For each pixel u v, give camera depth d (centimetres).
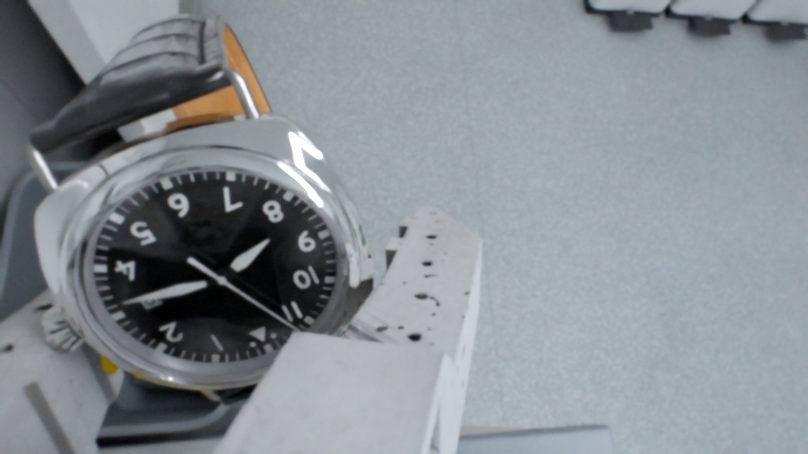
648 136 151.6
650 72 159.8
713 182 150.1
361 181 131.6
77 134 6.6
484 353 122.5
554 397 121.9
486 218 134.1
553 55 155.5
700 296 137.2
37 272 81.6
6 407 6.5
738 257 143.2
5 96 83.1
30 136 6.5
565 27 159.9
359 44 145.1
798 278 144.3
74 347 7.7
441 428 6.0
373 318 7.6
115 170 6.6
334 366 5.5
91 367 8.5
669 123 154.5
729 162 153.5
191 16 10.1
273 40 140.8
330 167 7.4
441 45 149.7
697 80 162.0
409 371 5.4
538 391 121.7
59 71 100.9
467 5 156.2
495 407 118.8
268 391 5.2
